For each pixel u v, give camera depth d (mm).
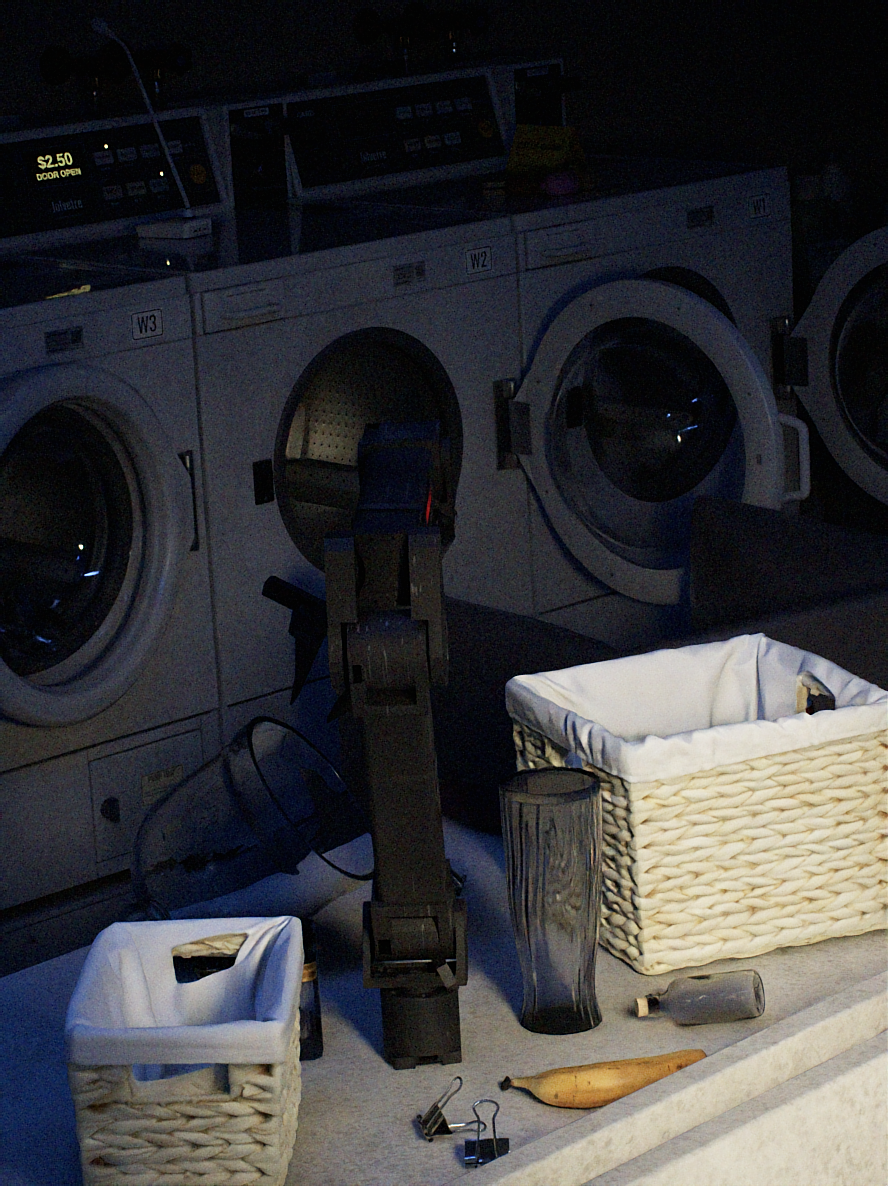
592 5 6909
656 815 2761
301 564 5300
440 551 2493
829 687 2908
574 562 5723
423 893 2611
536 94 6210
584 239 5624
